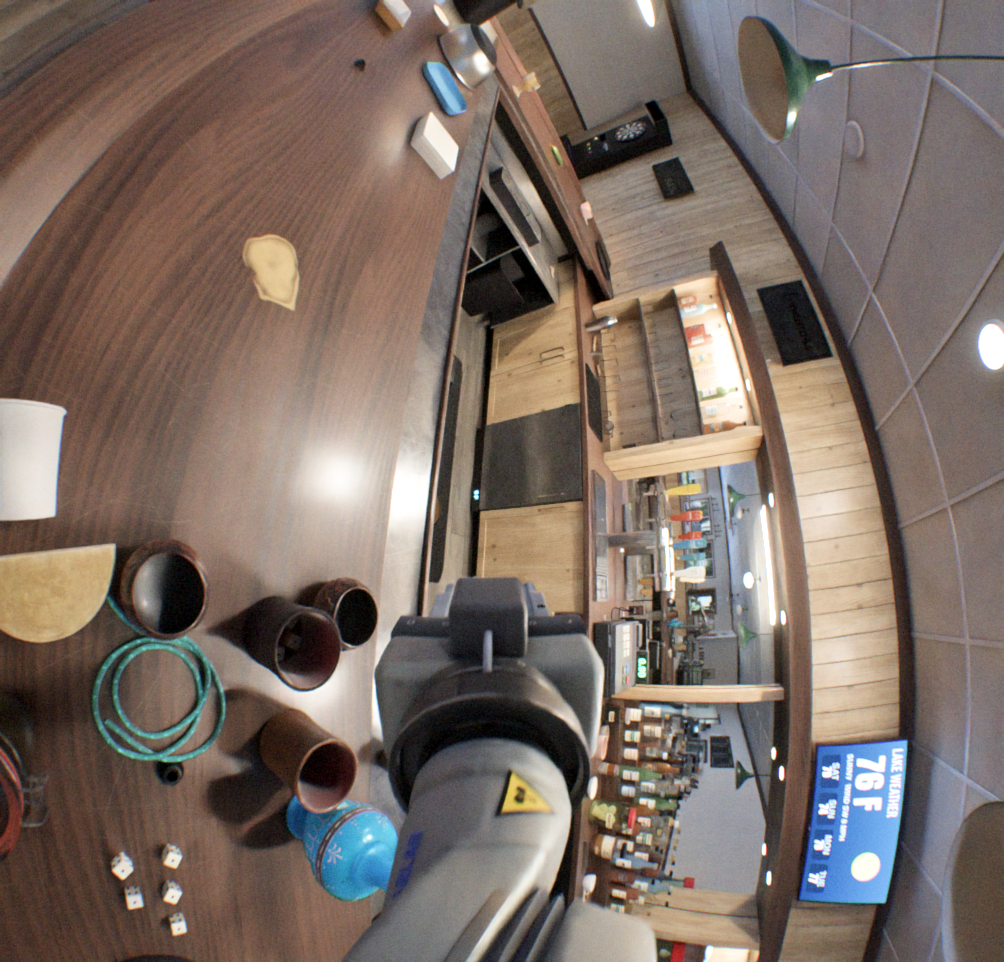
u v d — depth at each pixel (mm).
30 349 141
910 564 1251
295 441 407
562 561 1984
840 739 1243
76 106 119
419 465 649
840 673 1379
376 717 468
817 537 1696
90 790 124
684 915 1217
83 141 143
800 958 740
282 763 260
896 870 689
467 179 952
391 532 567
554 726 97
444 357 757
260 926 194
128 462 228
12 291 118
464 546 2358
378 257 567
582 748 93
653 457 2296
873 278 1294
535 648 136
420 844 54
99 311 200
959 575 824
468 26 805
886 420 1459
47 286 149
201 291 301
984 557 675
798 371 2019
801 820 1033
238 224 338
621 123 3940
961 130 394
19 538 128
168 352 269
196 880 167
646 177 3347
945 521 950
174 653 238
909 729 1002
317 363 447
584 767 93
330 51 451
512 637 129
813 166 1528
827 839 976
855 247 1392
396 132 629
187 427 286
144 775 173
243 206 341
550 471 2181
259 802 263
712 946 990
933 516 1048
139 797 160
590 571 1865
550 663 125
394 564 562
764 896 1036
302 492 408
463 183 926
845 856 864
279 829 270
